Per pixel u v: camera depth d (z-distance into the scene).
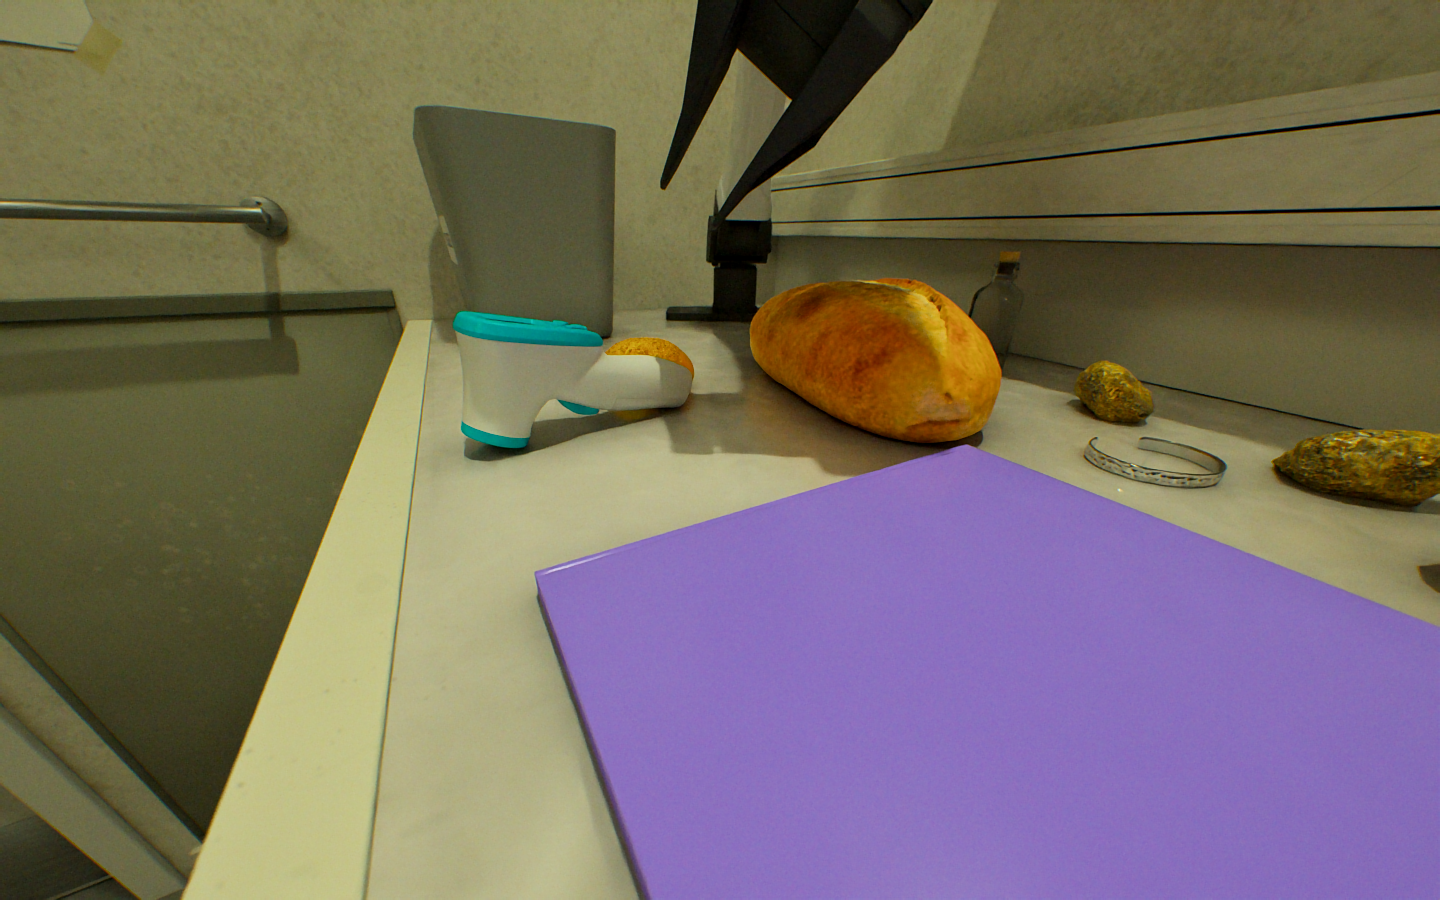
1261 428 0.315
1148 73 0.381
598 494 0.221
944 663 0.123
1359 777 0.099
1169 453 0.273
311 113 0.517
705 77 0.213
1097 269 0.427
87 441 0.542
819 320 0.307
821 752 0.102
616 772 0.097
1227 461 0.266
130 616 0.630
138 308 0.515
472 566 0.172
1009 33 0.462
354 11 0.500
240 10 0.466
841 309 0.300
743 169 0.533
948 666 0.123
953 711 0.111
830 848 0.086
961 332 0.267
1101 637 0.133
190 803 0.773
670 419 0.312
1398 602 0.163
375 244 0.587
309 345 0.597
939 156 0.480
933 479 0.218
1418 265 0.285
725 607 0.141
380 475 0.234
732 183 0.548
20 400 0.506
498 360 0.227
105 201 0.478
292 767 0.107
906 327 0.266
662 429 0.296
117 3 0.433
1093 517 0.190
